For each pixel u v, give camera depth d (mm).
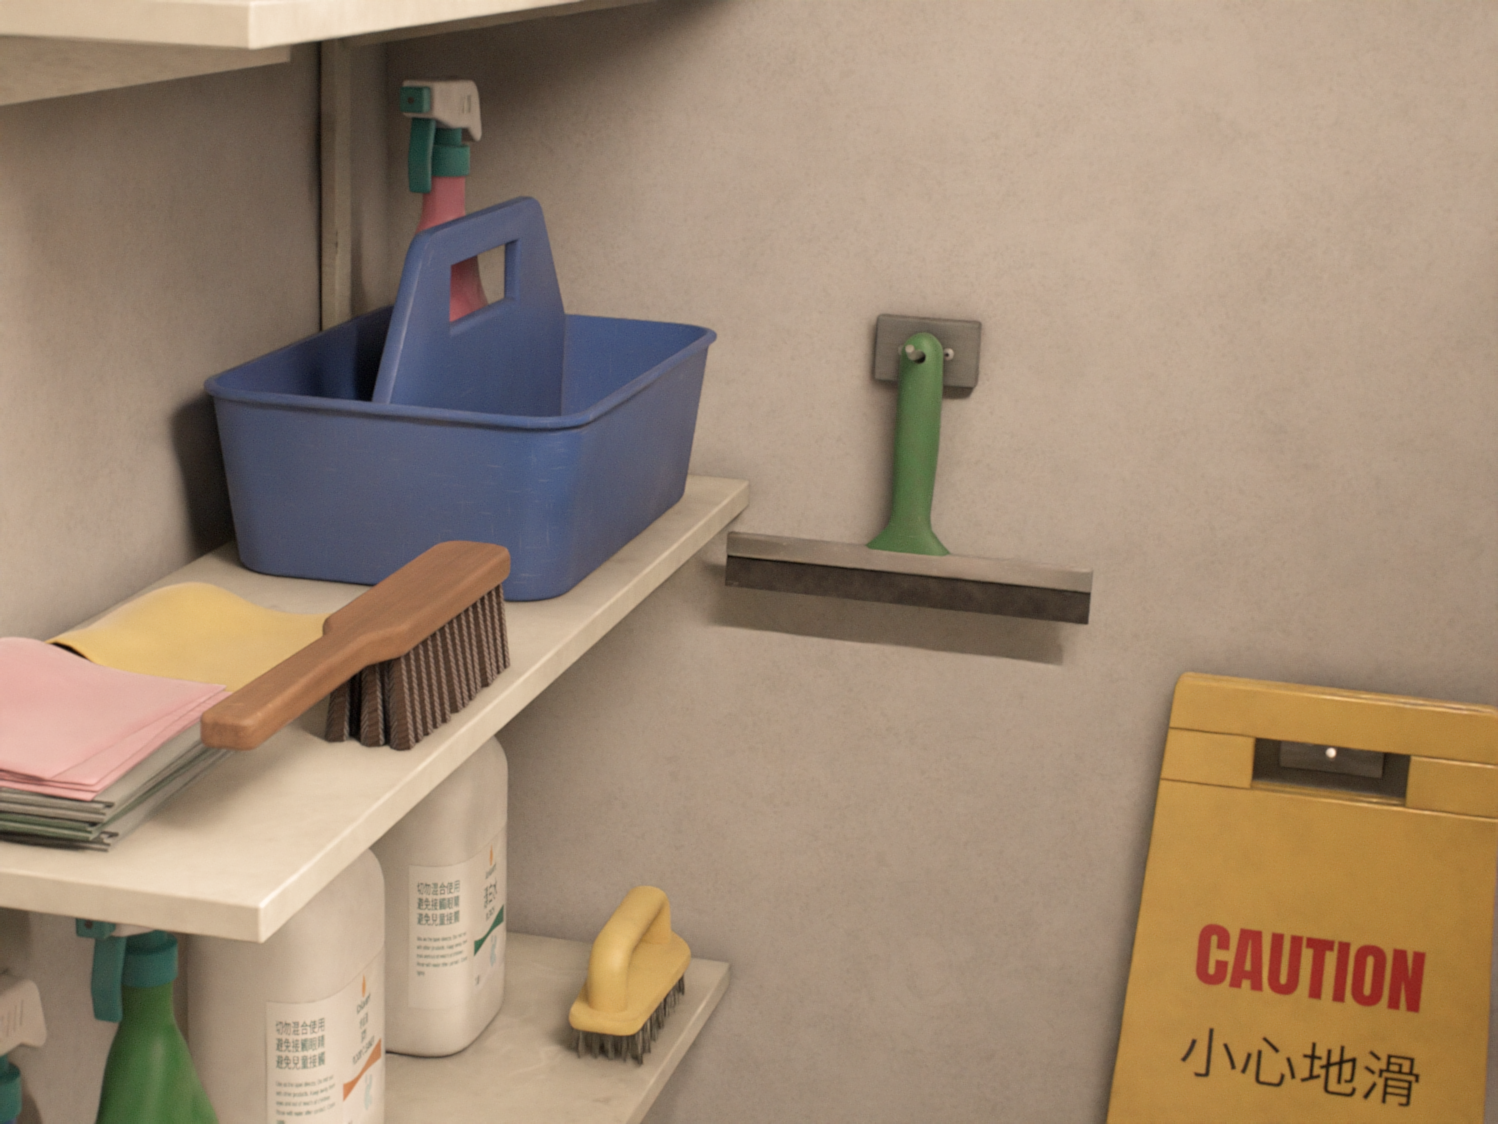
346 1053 1539
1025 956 1872
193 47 993
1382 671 1758
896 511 1769
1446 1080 1763
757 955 1924
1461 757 1716
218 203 1590
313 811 1179
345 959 1524
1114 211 1727
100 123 1439
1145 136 1710
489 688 1358
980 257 1757
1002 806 1848
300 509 1523
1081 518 1783
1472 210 1671
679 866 1922
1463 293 1685
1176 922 1787
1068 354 1758
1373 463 1726
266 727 1117
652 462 1657
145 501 1537
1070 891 1851
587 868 1941
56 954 1487
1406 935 1749
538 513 1490
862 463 1812
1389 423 1717
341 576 1531
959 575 1767
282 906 1096
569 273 1831
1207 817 1766
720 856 1912
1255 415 1737
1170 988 1797
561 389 1790
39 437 1409
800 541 1791
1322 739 1736
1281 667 1774
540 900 1957
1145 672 1799
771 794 1890
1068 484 1780
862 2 1735
